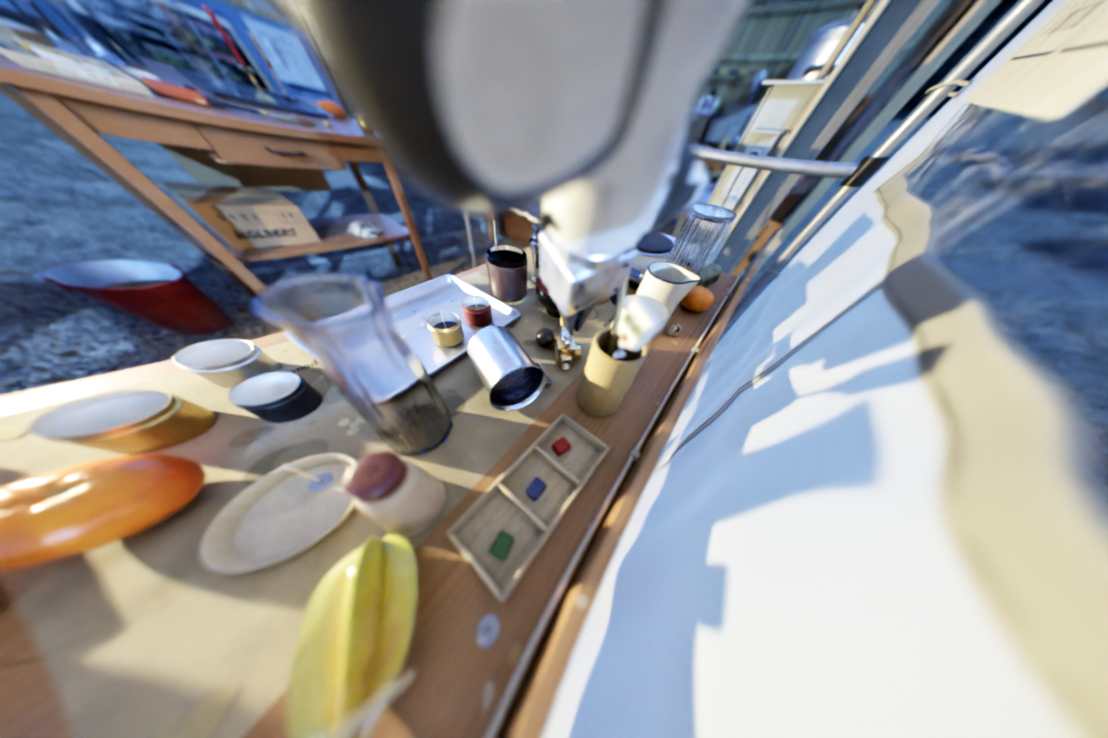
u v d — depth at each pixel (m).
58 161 2.212
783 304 0.594
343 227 1.600
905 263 0.298
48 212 1.826
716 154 0.723
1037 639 0.105
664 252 0.668
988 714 0.109
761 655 0.170
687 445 0.593
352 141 1.282
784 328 0.516
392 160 0.099
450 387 0.394
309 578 0.244
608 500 0.298
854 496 0.174
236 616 0.231
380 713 0.185
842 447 0.211
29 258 1.582
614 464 0.343
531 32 0.078
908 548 0.137
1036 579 0.110
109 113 0.982
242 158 1.133
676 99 0.127
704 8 0.105
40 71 0.929
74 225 1.790
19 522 0.225
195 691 0.213
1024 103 0.314
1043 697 0.104
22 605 0.239
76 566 0.250
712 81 4.642
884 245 0.419
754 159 0.694
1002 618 0.110
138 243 1.776
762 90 4.428
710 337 0.483
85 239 1.733
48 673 0.221
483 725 0.206
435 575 0.250
